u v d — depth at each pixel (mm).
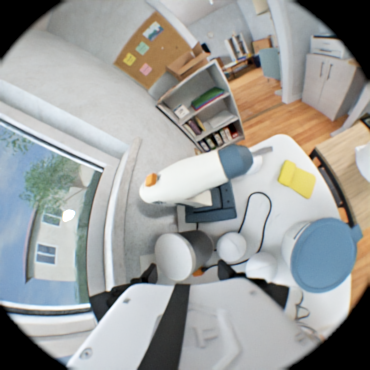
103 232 191
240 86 1151
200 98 630
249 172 170
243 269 121
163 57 331
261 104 778
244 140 909
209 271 168
